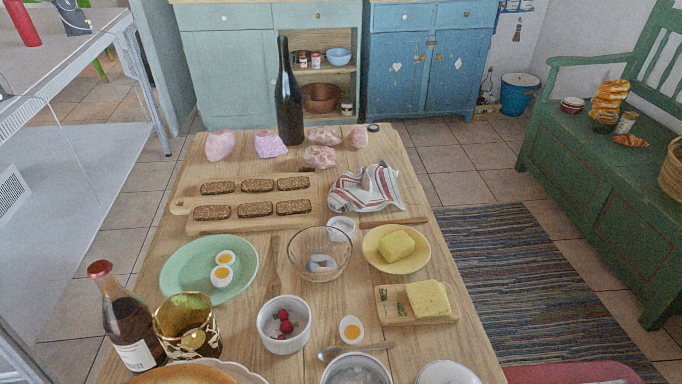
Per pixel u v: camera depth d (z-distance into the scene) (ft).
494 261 5.910
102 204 5.832
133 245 6.230
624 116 5.835
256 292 2.516
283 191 3.243
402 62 8.189
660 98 6.177
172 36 8.700
